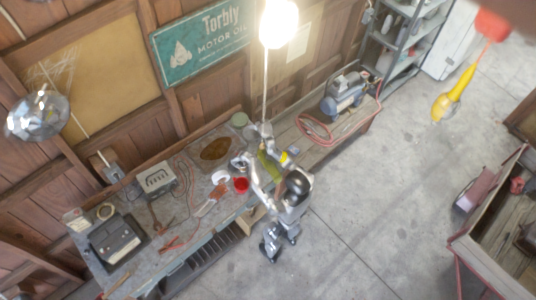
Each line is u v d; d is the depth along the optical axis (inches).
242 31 73.73
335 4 96.92
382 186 124.65
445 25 135.61
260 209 105.53
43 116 50.79
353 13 109.93
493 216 103.67
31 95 48.10
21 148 57.13
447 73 150.14
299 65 101.76
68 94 57.36
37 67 49.38
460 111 147.18
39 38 45.32
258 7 77.57
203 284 102.99
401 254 111.03
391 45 116.10
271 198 70.76
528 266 93.78
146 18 54.85
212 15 64.51
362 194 122.42
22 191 61.37
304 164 109.02
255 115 108.41
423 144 136.13
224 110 96.83
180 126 81.49
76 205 79.33
